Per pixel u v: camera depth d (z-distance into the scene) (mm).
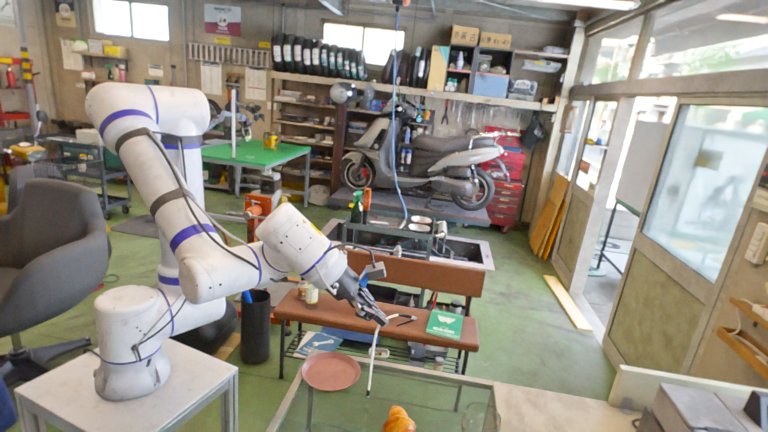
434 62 4963
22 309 1729
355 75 5212
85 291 1969
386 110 4358
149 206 925
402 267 2397
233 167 6180
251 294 2503
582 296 3928
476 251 5094
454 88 5062
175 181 949
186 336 2356
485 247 4931
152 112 1090
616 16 3819
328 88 5654
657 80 2847
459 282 2376
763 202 1704
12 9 5470
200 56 5724
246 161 4070
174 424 1166
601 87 3899
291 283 3250
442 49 4910
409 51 5394
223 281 849
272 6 5452
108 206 4349
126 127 995
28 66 4167
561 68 5217
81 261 1922
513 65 5282
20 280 1700
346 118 5387
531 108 4992
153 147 988
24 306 1731
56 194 2115
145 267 3495
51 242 2098
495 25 5176
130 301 1170
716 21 3910
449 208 4655
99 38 5874
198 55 5765
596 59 4809
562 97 4930
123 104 1018
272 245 872
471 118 5536
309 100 5365
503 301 3646
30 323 1782
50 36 5959
